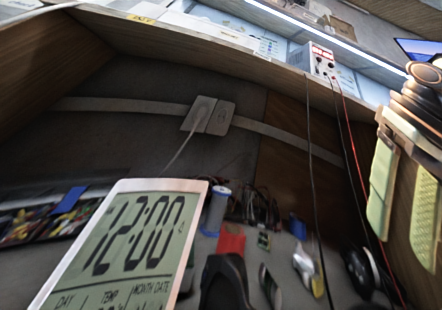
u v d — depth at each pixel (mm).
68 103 533
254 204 576
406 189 583
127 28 428
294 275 387
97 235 192
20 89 425
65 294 176
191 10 820
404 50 1026
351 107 609
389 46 1578
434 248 283
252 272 349
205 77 679
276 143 669
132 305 181
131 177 515
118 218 200
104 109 543
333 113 779
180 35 423
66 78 502
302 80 534
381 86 1163
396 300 505
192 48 496
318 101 694
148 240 198
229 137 620
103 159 514
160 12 426
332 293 398
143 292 184
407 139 269
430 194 293
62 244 355
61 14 386
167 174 535
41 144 504
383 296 498
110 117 549
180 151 512
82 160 506
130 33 454
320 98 647
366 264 503
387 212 259
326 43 936
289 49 955
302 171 671
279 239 476
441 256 520
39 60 413
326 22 1042
